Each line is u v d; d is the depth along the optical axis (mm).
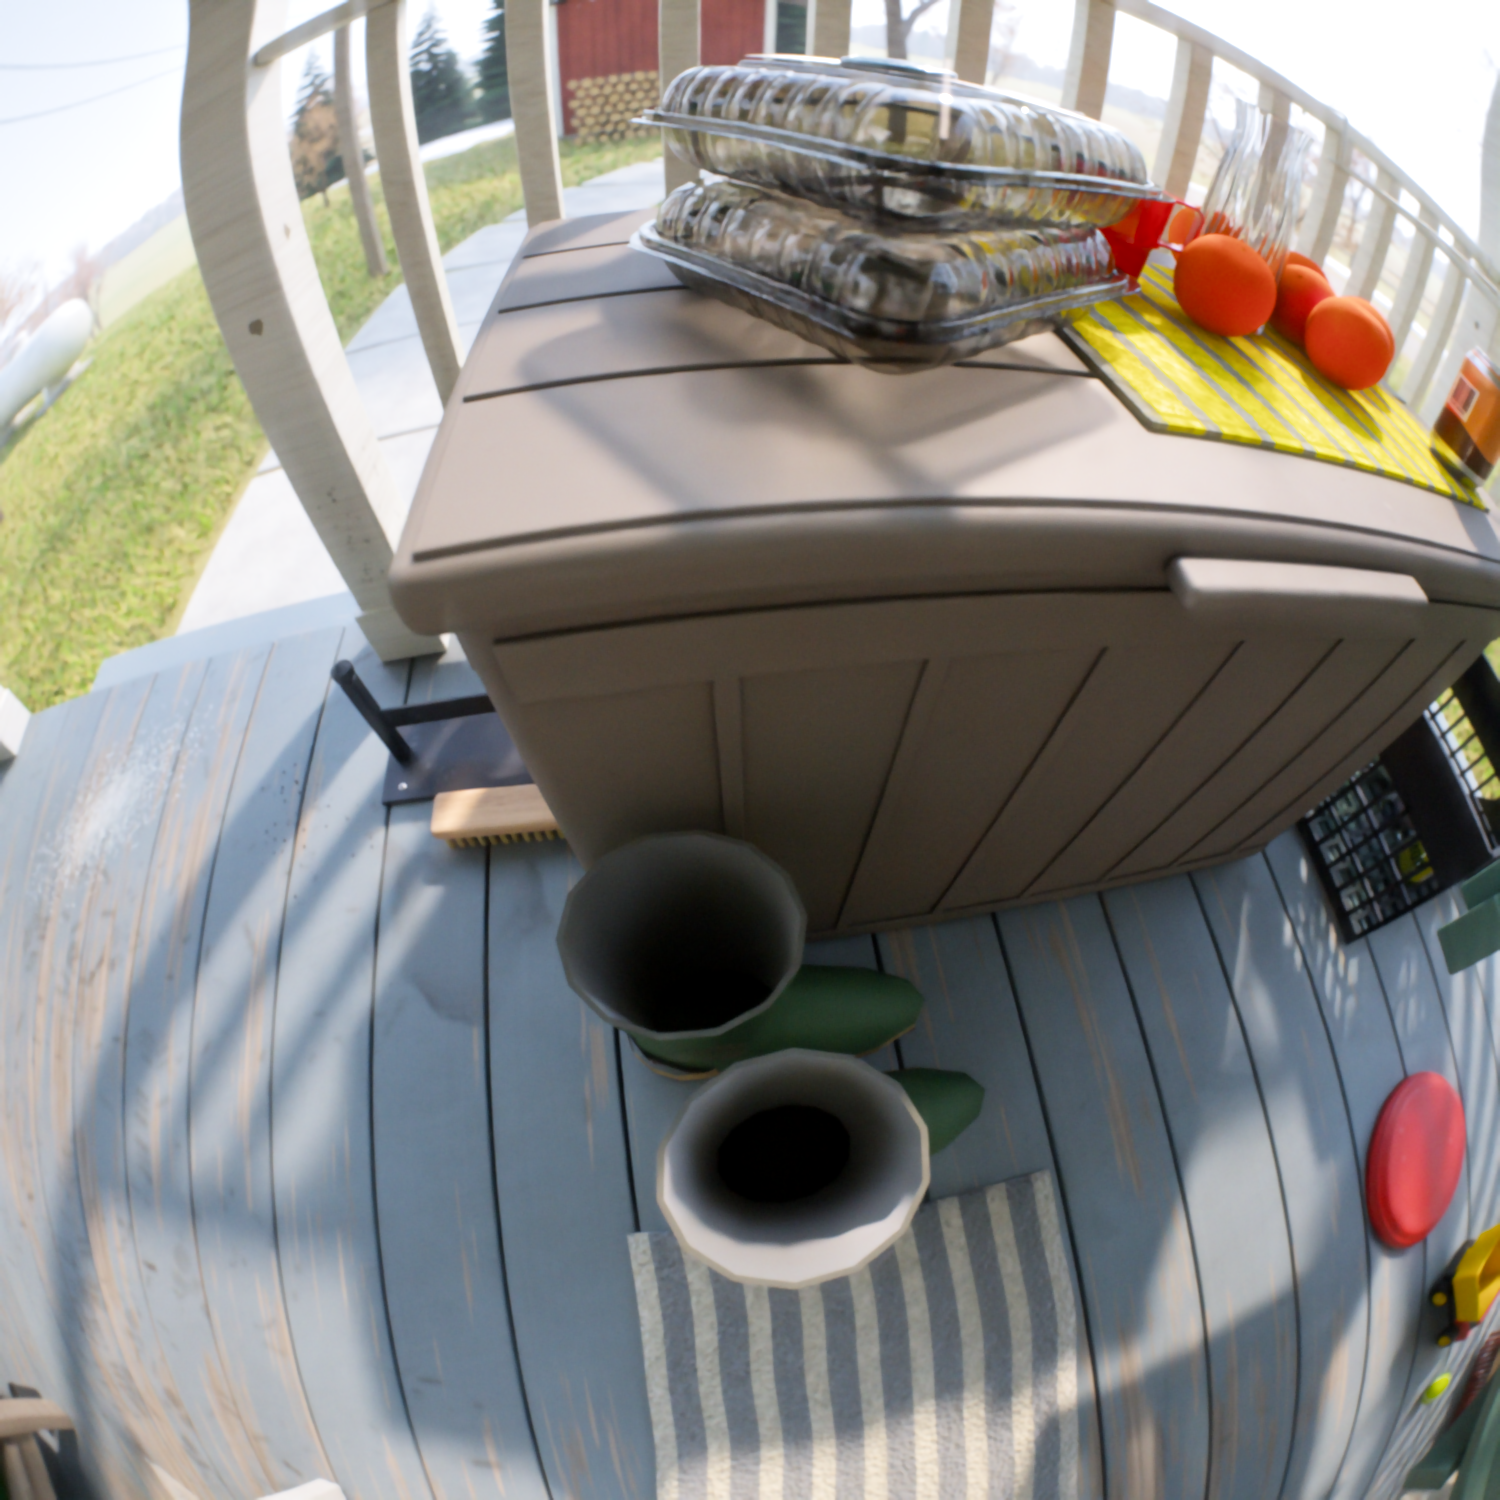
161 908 688
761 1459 439
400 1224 545
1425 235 363
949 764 404
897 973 701
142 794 772
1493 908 267
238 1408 370
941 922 731
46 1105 510
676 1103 629
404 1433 419
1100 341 309
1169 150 424
